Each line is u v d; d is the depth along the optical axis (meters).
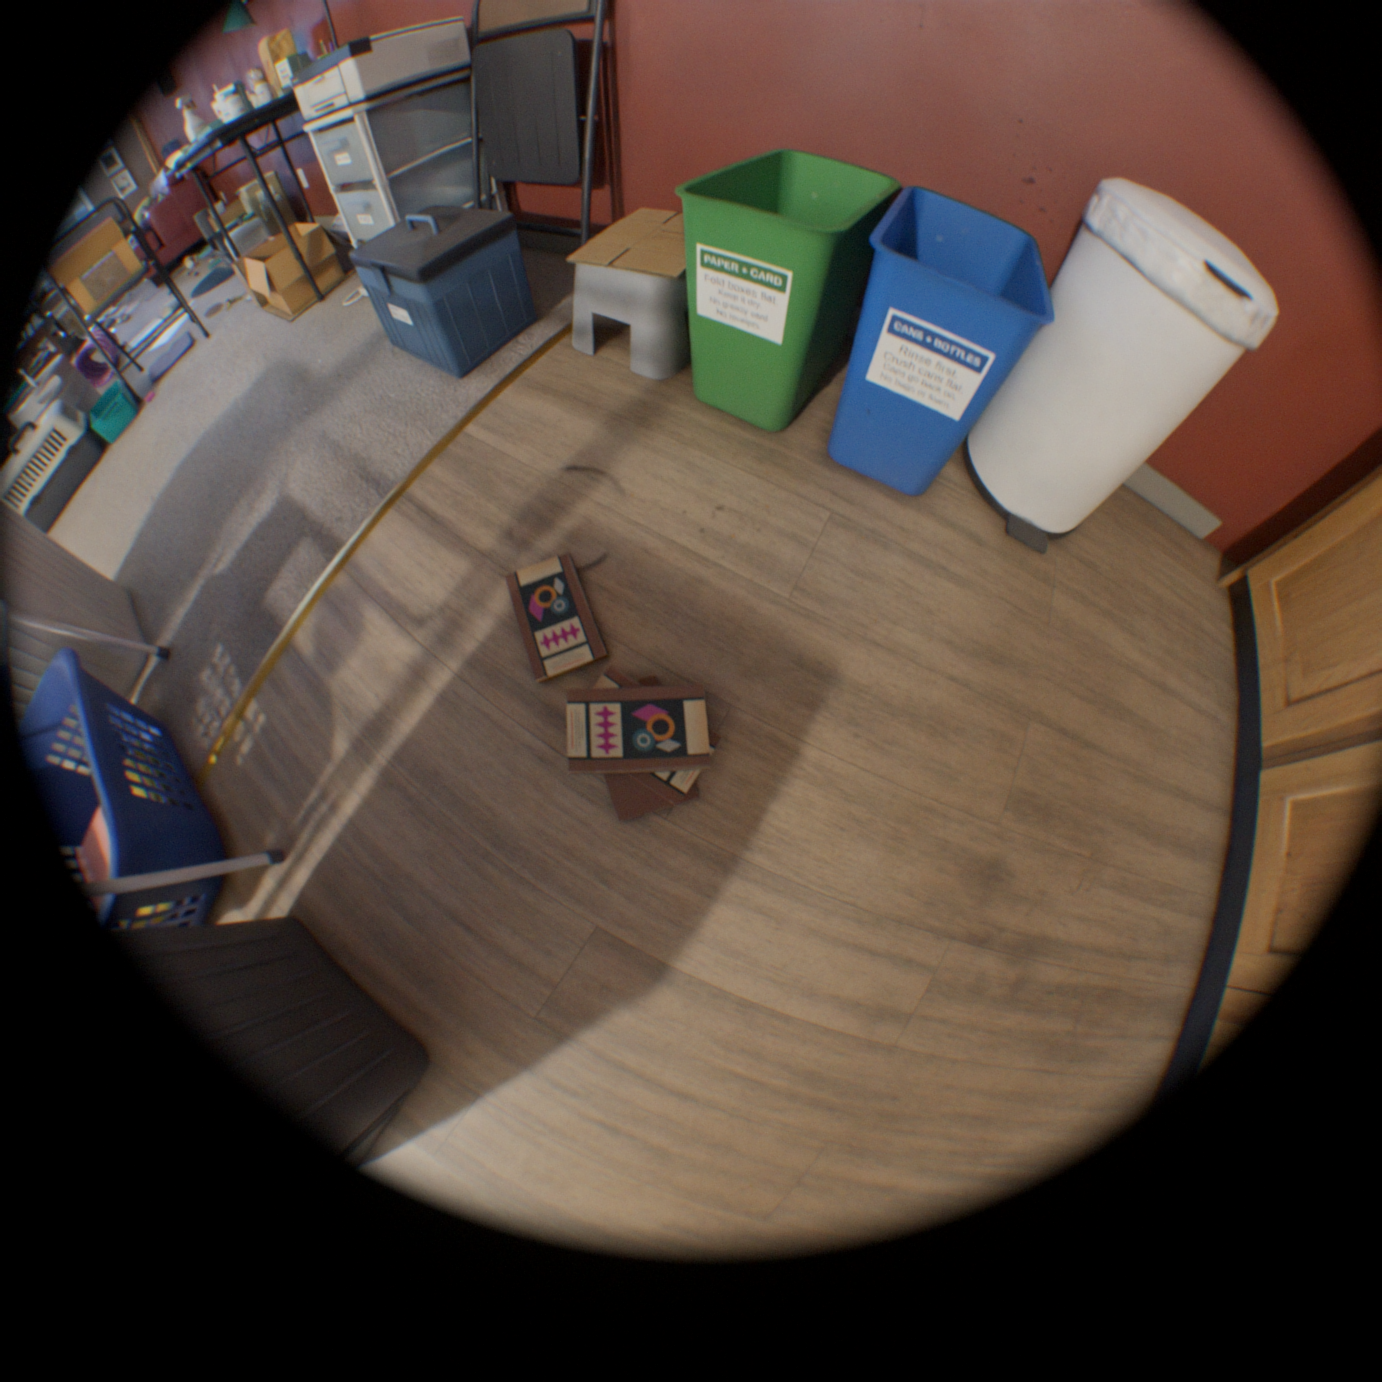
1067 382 0.546
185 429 0.878
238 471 0.791
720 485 0.797
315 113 0.596
